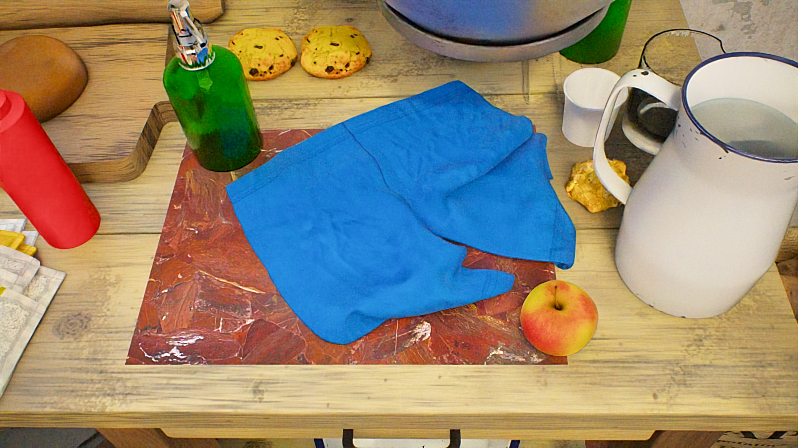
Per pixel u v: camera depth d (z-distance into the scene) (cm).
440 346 58.2
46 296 62.6
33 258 63.5
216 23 86.2
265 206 67.9
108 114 72.7
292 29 84.7
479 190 67.7
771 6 88.5
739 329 57.8
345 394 56.2
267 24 85.6
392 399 55.7
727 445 116.5
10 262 62.1
